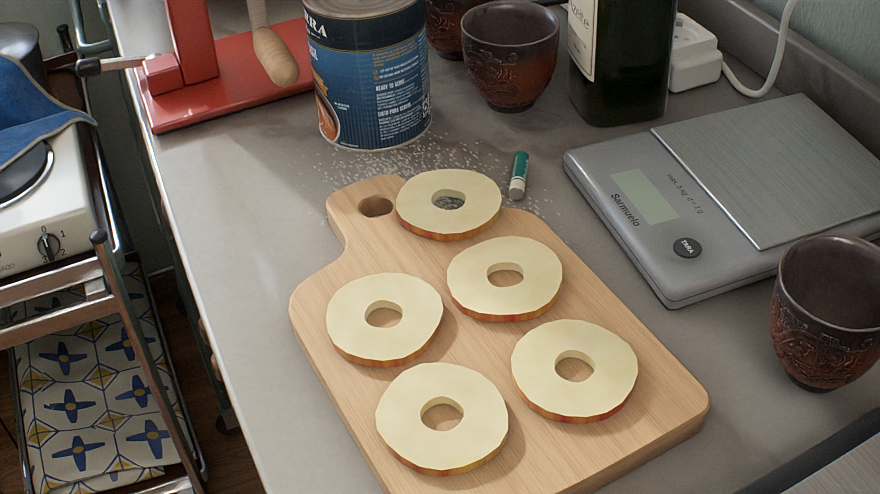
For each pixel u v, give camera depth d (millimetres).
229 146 674
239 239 588
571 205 604
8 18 1334
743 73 733
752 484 325
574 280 521
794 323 430
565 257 537
